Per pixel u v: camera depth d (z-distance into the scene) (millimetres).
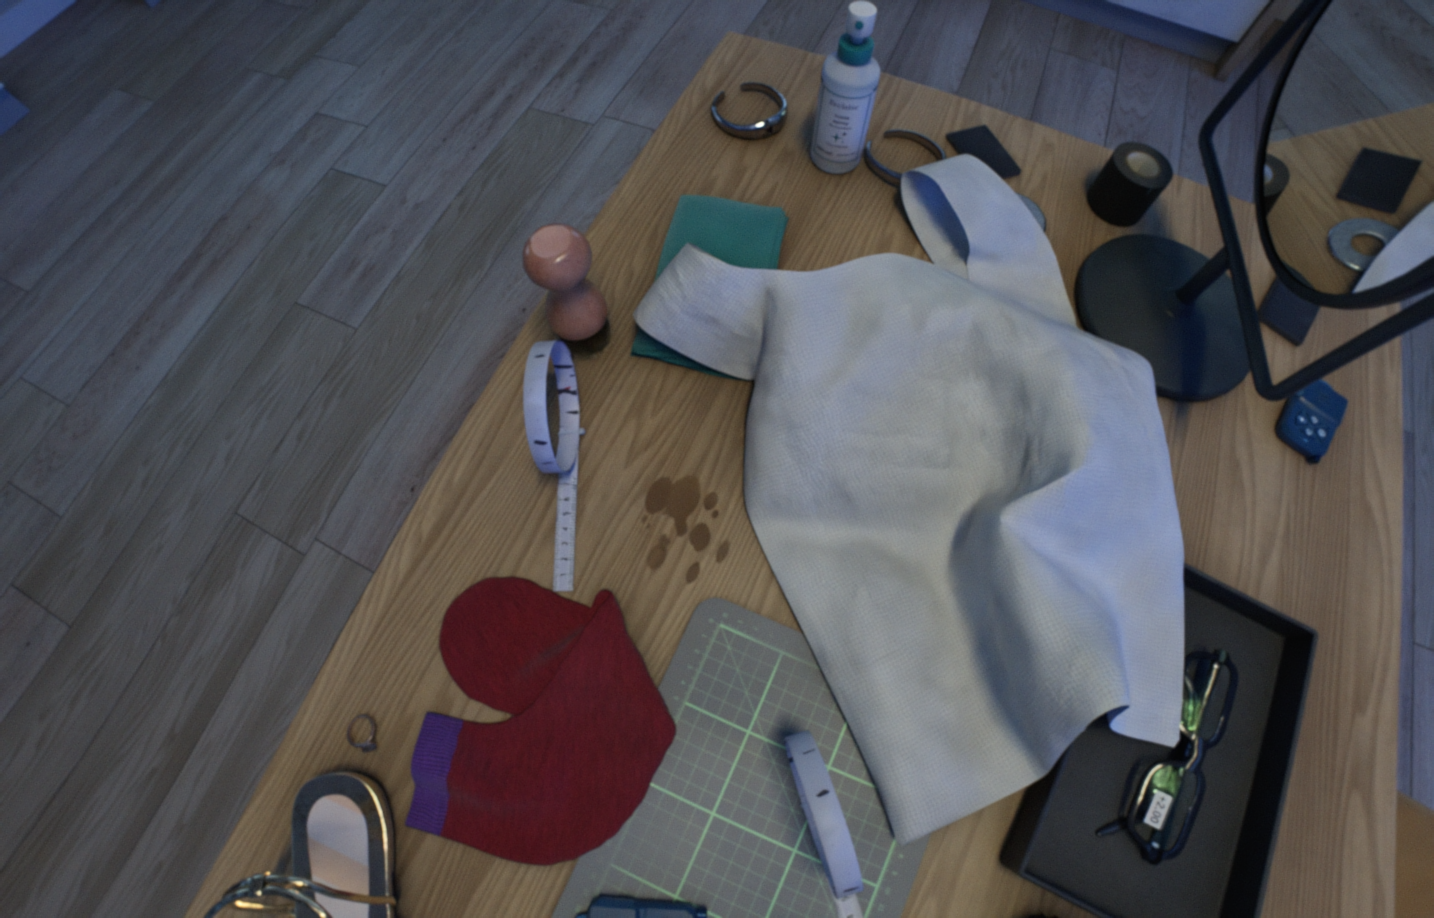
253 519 1209
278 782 360
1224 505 409
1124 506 345
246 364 1346
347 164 1565
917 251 492
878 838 341
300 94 1688
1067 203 510
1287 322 456
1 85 1626
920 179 496
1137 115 1567
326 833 334
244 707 1073
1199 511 408
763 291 402
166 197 1561
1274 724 346
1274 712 350
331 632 1124
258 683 1089
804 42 1682
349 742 365
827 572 389
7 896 958
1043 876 328
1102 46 1677
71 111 1726
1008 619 326
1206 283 413
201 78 1750
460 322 1364
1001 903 328
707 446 436
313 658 1106
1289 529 401
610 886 335
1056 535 349
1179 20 1561
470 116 1609
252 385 1325
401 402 1296
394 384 1312
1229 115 1571
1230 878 321
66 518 1219
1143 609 360
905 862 336
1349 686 361
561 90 1632
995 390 387
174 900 952
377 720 374
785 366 391
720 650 384
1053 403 355
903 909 329
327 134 1615
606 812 348
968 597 381
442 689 381
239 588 1157
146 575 1169
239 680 1091
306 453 1260
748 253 474
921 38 1686
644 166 532
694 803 352
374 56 1734
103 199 1572
